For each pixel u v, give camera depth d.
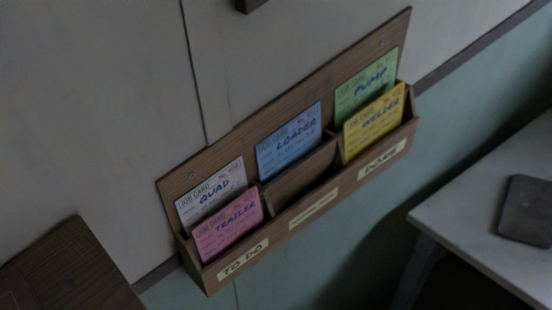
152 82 0.454
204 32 0.442
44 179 0.463
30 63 0.378
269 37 0.495
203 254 0.639
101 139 0.467
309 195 0.651
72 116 0.432
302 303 1.105
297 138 0.621
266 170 0.629
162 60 0.443
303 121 0.607
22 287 0.454
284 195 0.662
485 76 0.821
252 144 0.589
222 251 0.655
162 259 0.668
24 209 0.475
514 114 1.016
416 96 0.729
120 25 0.397
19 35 0.359
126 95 0.448
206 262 0.652
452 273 1.492
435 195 0.969
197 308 0.831
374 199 0.923
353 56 0.579
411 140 0.699
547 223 0.862
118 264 0.621
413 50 0.652
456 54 0.716
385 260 1.223
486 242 0.885
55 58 0.386
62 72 0.398
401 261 1.307
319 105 0.604
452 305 1.439
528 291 0.817
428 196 1.073
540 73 0.941
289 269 0.931
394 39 0.600
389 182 0.906
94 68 0.411
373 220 0.993
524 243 0.862
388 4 0.560
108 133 0.467
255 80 0.527
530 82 0.945
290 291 1.013
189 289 0.769
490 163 0.970
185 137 0.528
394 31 0.589
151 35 0.419
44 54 0.379
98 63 0.410
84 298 0.446
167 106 0.484
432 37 0.655
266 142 0.597
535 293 0.812
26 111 0.404
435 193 0.972
